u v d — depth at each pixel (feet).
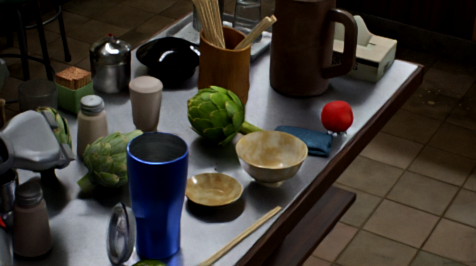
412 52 14.017
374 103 6.417
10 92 12.274
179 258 4.924
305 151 5.497
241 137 5.944
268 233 5.155
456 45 13.759
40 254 4.835
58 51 13.298
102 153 5.228
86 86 6.029
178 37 6.872
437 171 11.397
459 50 13.772
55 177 5.422
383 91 6.565
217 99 5.694
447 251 10.117
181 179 4.698
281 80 6.380
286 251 6.629
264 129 6.042
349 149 5.934
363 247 10.077
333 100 6.413
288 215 5.311
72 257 4.873
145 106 5.683
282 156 5.647
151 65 6.385
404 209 10.702
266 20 5.908
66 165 5.030
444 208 10.772
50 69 11.293
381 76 6.727
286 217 5.293
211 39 6.143
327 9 6.155
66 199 5.283
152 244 4.852
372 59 6.590
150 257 4.894
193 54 6.478
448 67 13.696
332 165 5.757
